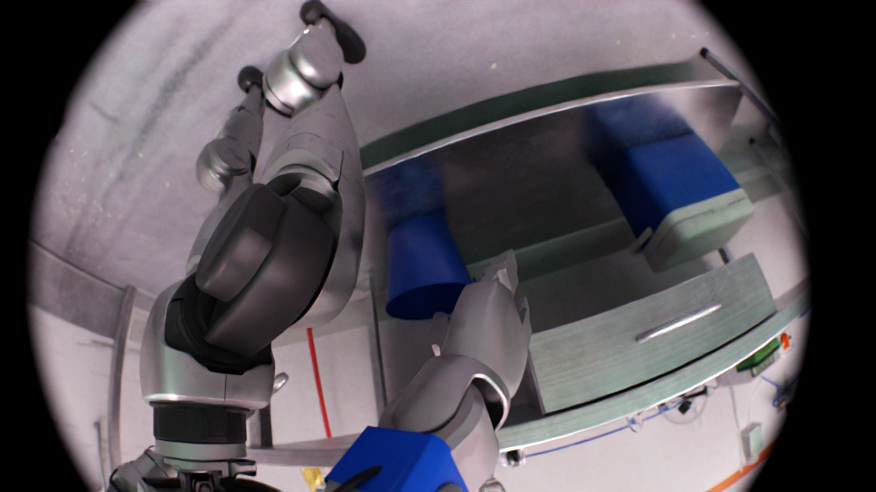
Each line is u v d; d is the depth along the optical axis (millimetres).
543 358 392
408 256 812
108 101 433
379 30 548
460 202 859
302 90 314
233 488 214
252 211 158
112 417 879
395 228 904
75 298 904
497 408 165
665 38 523
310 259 184
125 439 902
